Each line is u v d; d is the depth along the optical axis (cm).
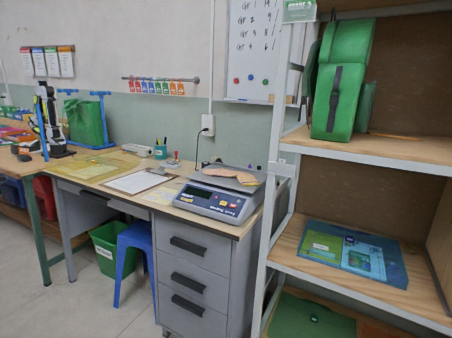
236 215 91.2
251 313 128.9
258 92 134.2
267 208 95.9
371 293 85.7
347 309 136.8
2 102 270.6
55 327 136.6
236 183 103.2
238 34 131.7
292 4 74.7
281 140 87.1
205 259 101.4
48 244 202.5
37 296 155.2
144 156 168.3
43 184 192.7
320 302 140.5
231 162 154.1
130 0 160.3
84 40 188.9
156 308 126.0
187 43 148.5
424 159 69.2
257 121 139.7
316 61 98.5
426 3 92.2
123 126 191.7
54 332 134.1
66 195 152.2
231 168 120.8
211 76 145.0
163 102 167.8
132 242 134.3
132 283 166.8
